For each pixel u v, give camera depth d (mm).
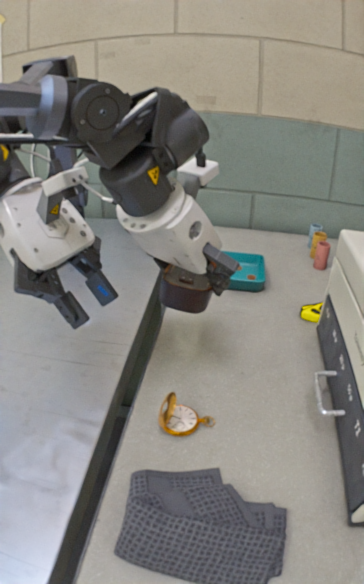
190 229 382
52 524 304
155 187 337
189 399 486
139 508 302
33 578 243
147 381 514
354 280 426
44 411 439
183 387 504
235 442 423
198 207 378
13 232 368
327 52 672
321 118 766
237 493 348
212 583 255
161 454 410
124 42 743
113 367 514
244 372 528
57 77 247
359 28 614
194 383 511
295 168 847
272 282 736
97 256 457
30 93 232
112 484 371
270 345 576
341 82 704
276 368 532
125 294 670
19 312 619
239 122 813
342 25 622
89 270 446
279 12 641
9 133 381
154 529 290
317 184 857
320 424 437
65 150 710
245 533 286
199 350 569
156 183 336
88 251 442
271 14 648
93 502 921
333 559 270
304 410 460
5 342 550
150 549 275
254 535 284
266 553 273
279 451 407
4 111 229
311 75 713
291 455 400
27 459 373
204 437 431
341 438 387
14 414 430
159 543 279
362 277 398
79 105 256
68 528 308
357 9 586
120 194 332
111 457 1067
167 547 276
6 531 286
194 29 703
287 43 682
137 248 822
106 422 443
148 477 365
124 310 629
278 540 278
